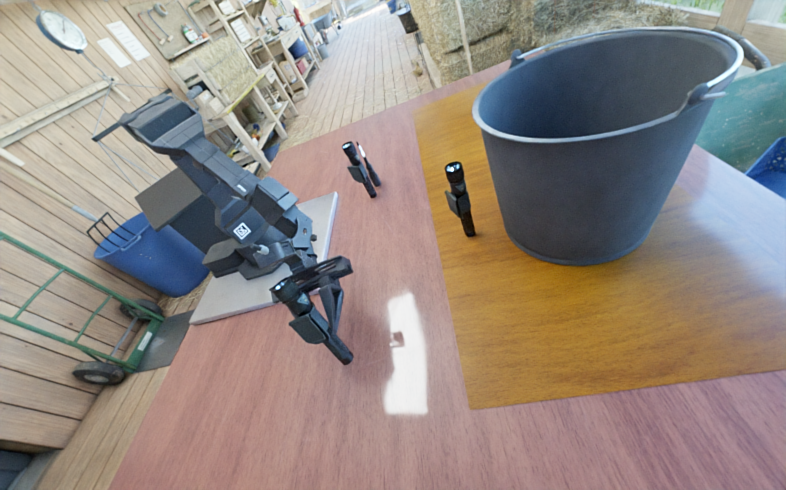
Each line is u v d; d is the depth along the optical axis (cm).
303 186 110.9
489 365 45.3
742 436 31.5
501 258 57.4
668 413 34.7
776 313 37.1
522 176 41.5
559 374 41.2
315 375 55.2
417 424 43.5
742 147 89.6
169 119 51.5
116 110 245.8
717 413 33.3
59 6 226.4
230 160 53.7
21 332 161.3
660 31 41.4
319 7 1057.4
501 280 54.2
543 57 50.4
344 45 715.7
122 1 280.8
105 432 161.3
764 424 31.5
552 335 44.9
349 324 60.2
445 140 95.4
